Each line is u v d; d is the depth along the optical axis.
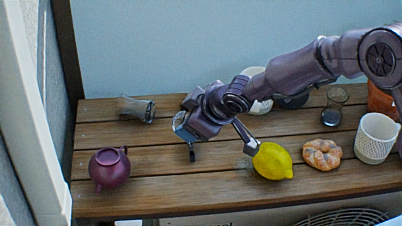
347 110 1.194
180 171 1.031
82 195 0.972
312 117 1.170
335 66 0.569
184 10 1.106
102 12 1.080
